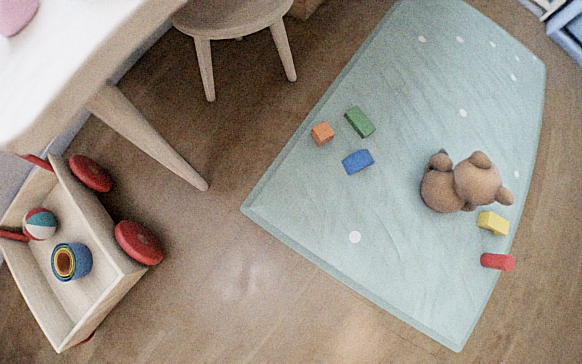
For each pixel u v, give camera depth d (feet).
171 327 1.503
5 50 0.346
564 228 1.619
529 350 1.374
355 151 1.771
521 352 1.377
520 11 2.301
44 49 0.336
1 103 0.311
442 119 1.838
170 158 1.084
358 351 1.464
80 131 1.855
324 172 1.736
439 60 1.985
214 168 1.766
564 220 1.637
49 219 1.275
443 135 1.805
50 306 1.171
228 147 1.802
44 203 1.434
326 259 1.601
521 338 1.409
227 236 1.657
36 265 1.302
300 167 1.745
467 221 1.643
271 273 1.600
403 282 1.554
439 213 1.662
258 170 1.761
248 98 1.894
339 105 1.857
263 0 1.088
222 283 1.583
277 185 1.716
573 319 1.399
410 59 1.976
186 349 1.467
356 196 1.696
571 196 1.691
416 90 1.899
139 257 1.281
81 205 1.231
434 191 1.420
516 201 1.672
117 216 1.684
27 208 1.321
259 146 1.802
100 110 0.611
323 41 2.031
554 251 1.573
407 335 1.480
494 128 1.828
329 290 1.571
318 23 2.085
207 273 1.598
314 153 1.768
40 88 0.313
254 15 1.061
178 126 1.846
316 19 2.098
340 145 1.782
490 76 1.964
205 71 1.539
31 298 1.080
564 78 2.045
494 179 1.034
